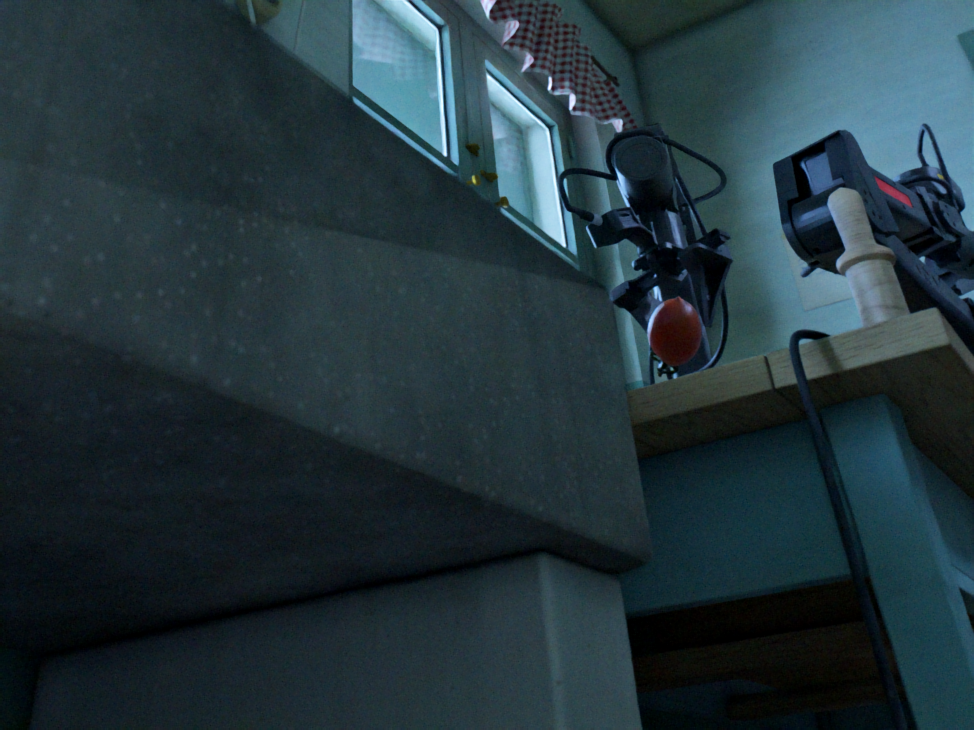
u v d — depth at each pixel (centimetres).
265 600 72.6
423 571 68.4
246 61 52.9
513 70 242.4
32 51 40.9
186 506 54.6
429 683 64.2
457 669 63.6
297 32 134.1
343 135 57.9
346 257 53.3
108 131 42.6
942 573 76.4
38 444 46.2
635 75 306.9
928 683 73.3
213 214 46.0
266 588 69.8
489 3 211.2
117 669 78.0
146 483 51.3
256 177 49.7
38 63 40.9
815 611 119.3
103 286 39.1
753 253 257.6
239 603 72.9
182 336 41.4
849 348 81.2
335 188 55.0
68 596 68.7
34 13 41.8
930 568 76.7
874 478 81.8
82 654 80.6
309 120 55.6
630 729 64.5
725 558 86.2
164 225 43.1
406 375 53.5
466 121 208.8
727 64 291.1
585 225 240.6
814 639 114.9
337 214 54.2
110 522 56.1
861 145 256.5
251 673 71.5
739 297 253.7
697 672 119.7
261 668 71.2
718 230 115.1
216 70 50.4
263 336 45.5
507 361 63.2
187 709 72.8
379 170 59.6
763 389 83.2
